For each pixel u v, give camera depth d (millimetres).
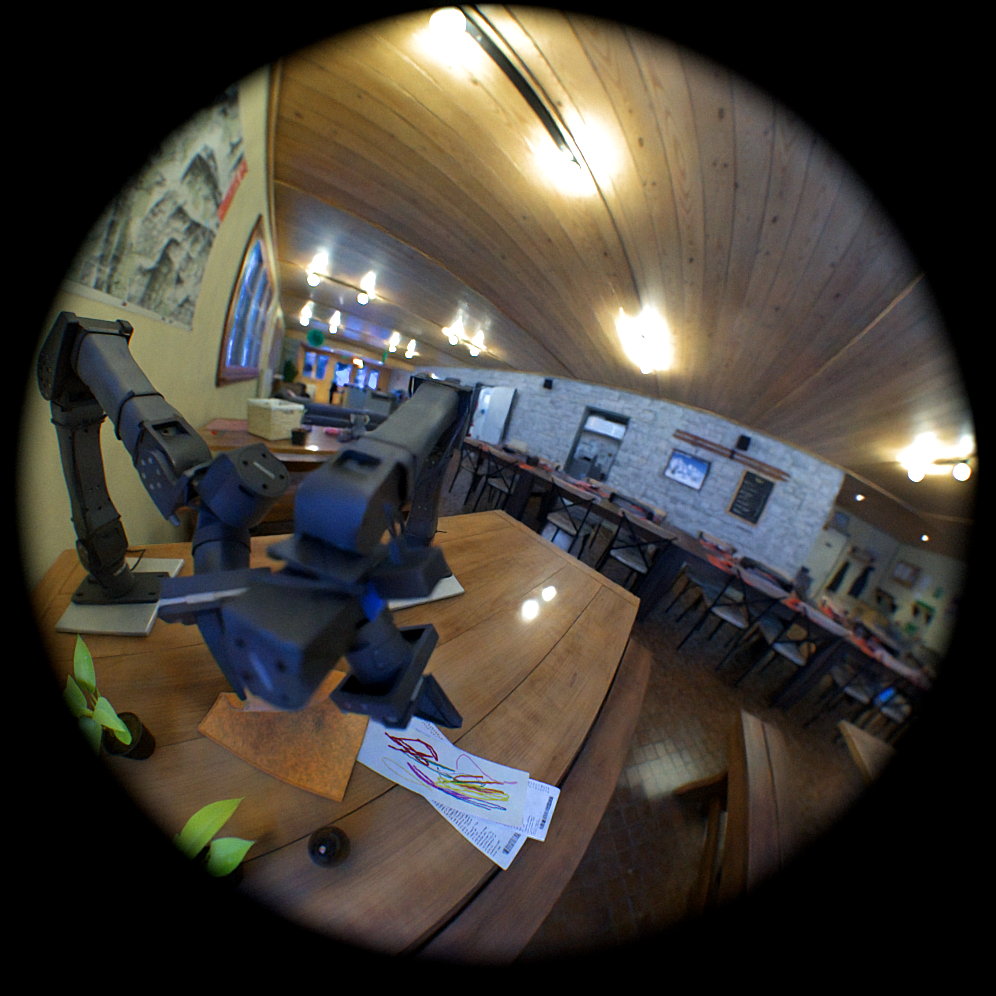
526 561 768
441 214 992
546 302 1888
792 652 789
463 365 6287
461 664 355
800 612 765
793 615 842
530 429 4984
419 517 434
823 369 700
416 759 187
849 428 862
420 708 173
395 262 1651
